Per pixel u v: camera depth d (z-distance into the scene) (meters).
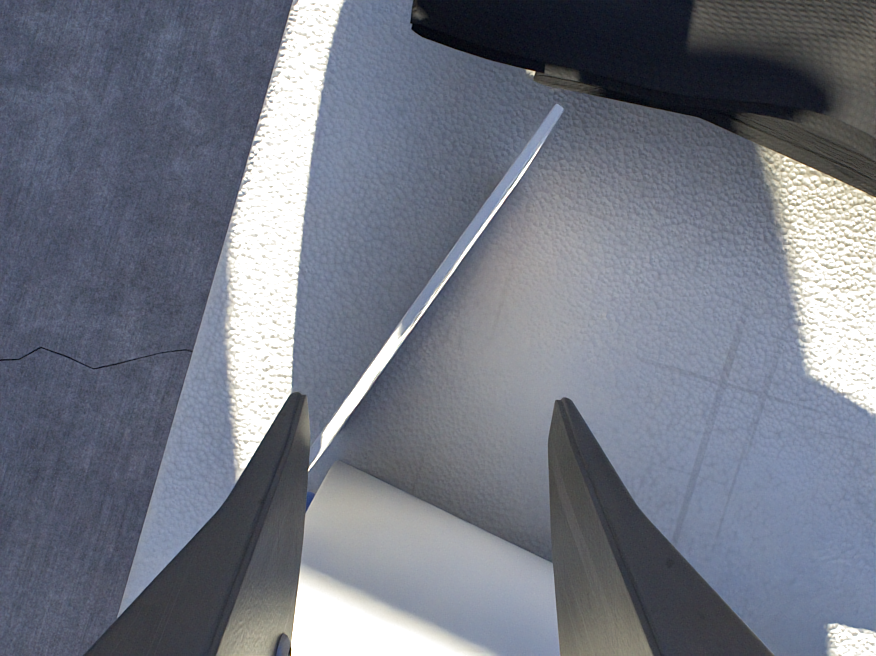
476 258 0.197
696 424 0.201
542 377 0.199
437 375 0.198
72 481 0.928
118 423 0.928
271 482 0.091
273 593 0.092
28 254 0.915
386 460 0.198
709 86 0.147
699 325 0.200
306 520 0.152
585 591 0.095
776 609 0.204
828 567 0.204
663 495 0.201
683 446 0.201
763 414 0.202
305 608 0.147
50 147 0.911
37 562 0.931
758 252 0.200
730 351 0.201
